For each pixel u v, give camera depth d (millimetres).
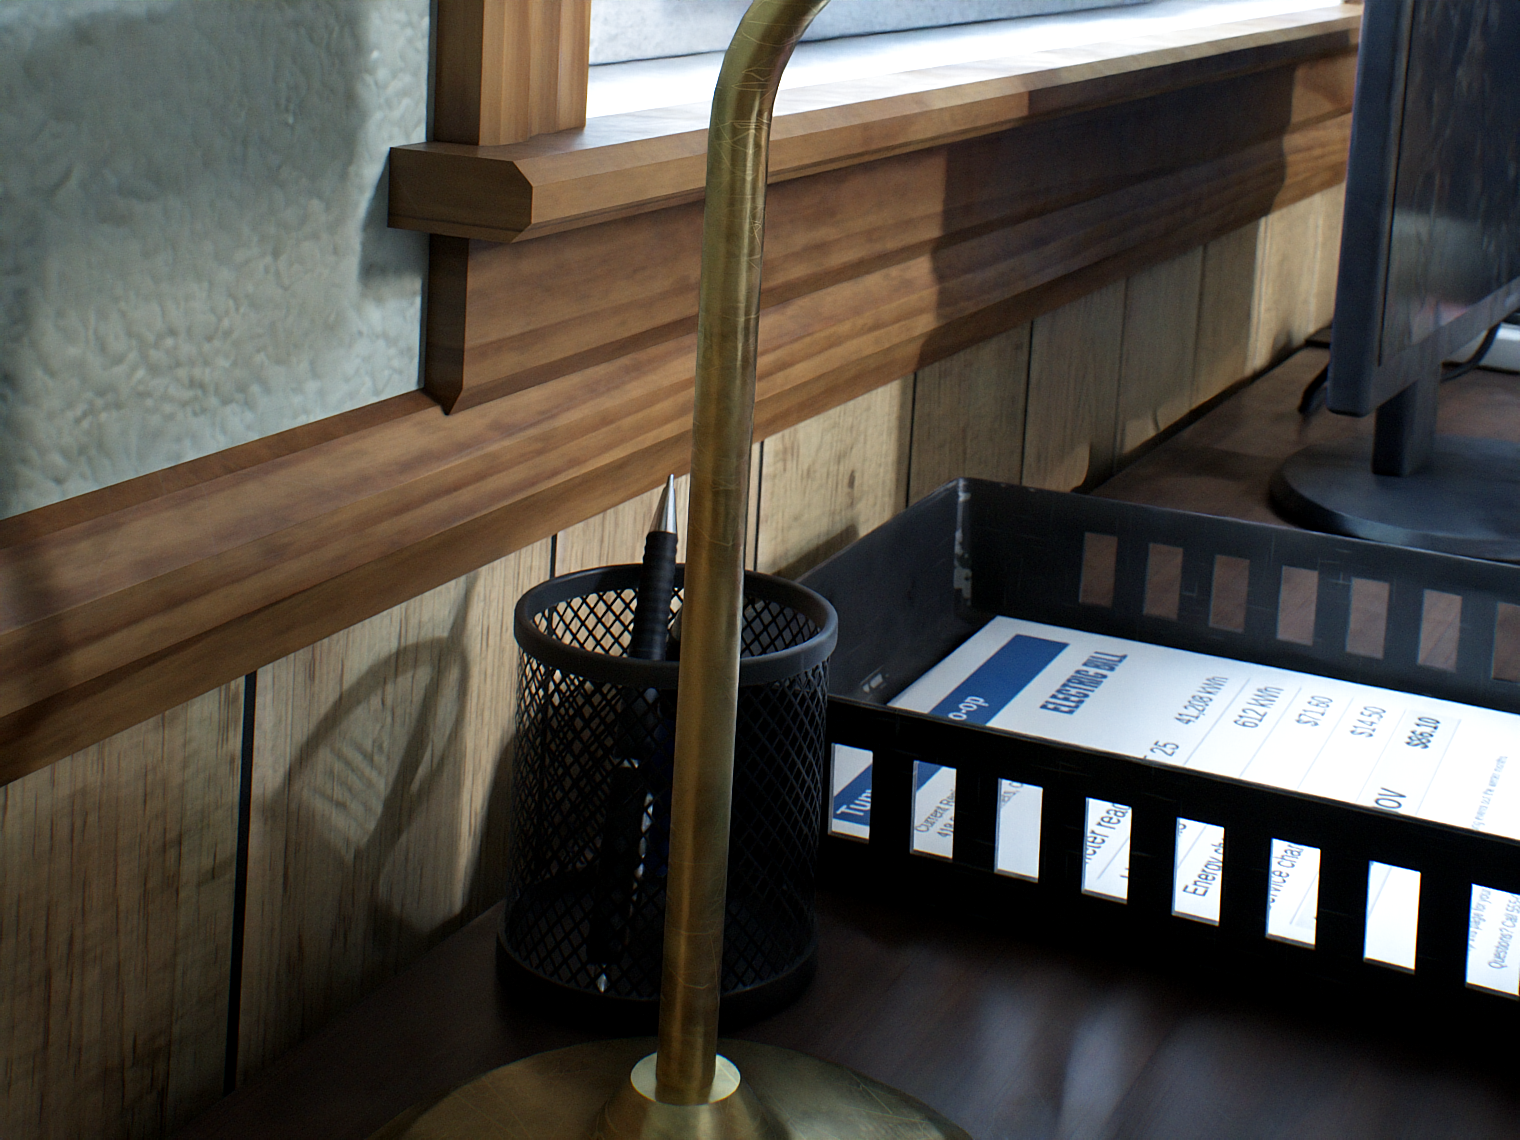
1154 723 783
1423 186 912
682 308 731
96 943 541
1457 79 941
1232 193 1311
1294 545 848
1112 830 696
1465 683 829
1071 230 1069
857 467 904
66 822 526
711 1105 483
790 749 590
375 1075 562
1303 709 805
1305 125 1458
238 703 575
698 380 469
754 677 576
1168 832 623
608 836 605
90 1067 545
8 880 513
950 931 647
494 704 681
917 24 1109
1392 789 741
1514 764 769
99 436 518
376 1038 579
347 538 585
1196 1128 559
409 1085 559
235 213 550
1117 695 807
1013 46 1046
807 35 1001
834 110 755
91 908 538
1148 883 628
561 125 655
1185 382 1315
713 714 475
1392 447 1103
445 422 626
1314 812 606
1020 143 991
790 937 601
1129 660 843
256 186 555
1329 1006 614
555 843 724
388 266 607
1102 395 1178
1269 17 1357
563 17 649
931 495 867
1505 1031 597
